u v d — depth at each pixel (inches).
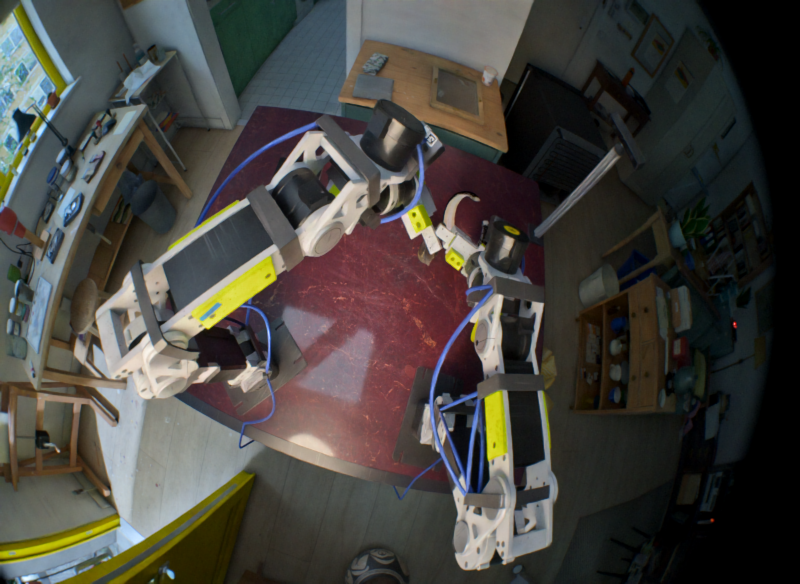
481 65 38.90
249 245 9.12
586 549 33.43
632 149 11.67
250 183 30.63
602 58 51.83
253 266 8.79
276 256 9.38
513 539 6.28
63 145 33.99
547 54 66.80
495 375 10.64
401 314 25.96
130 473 44.10
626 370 38.87
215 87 59.54
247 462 47.80
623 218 67.34
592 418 47.59
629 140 11.82
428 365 24.46
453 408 16.46
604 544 31.93
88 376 38.68
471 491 9.82
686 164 38.57
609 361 40.69
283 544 42.06
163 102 64.76
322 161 11.32
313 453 22.16
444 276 27.10
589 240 63.68
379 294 26.56
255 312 26.00
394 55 39.86
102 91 41.35
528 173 58.33
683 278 28.46
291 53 87.76
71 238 30.51
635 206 69.94
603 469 42.06
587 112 46.35
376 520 44.22
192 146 73.21
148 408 49.98
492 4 27.79
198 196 67.08
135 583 9.62
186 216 65.23
